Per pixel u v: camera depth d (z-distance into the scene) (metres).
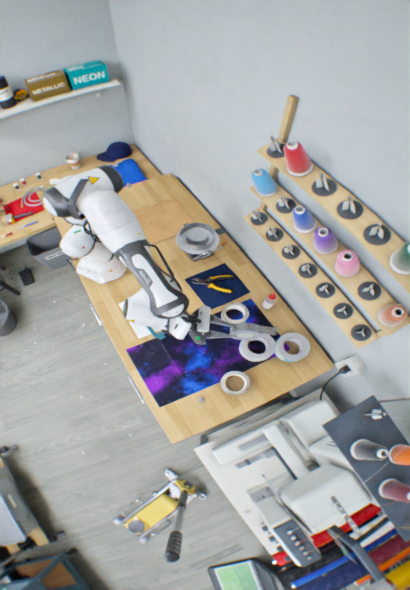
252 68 0.693
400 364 0.831
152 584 1.300
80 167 1.970
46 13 1.008
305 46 0.510
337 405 1.389
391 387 0.921
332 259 0.803
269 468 1.136
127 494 1.624
